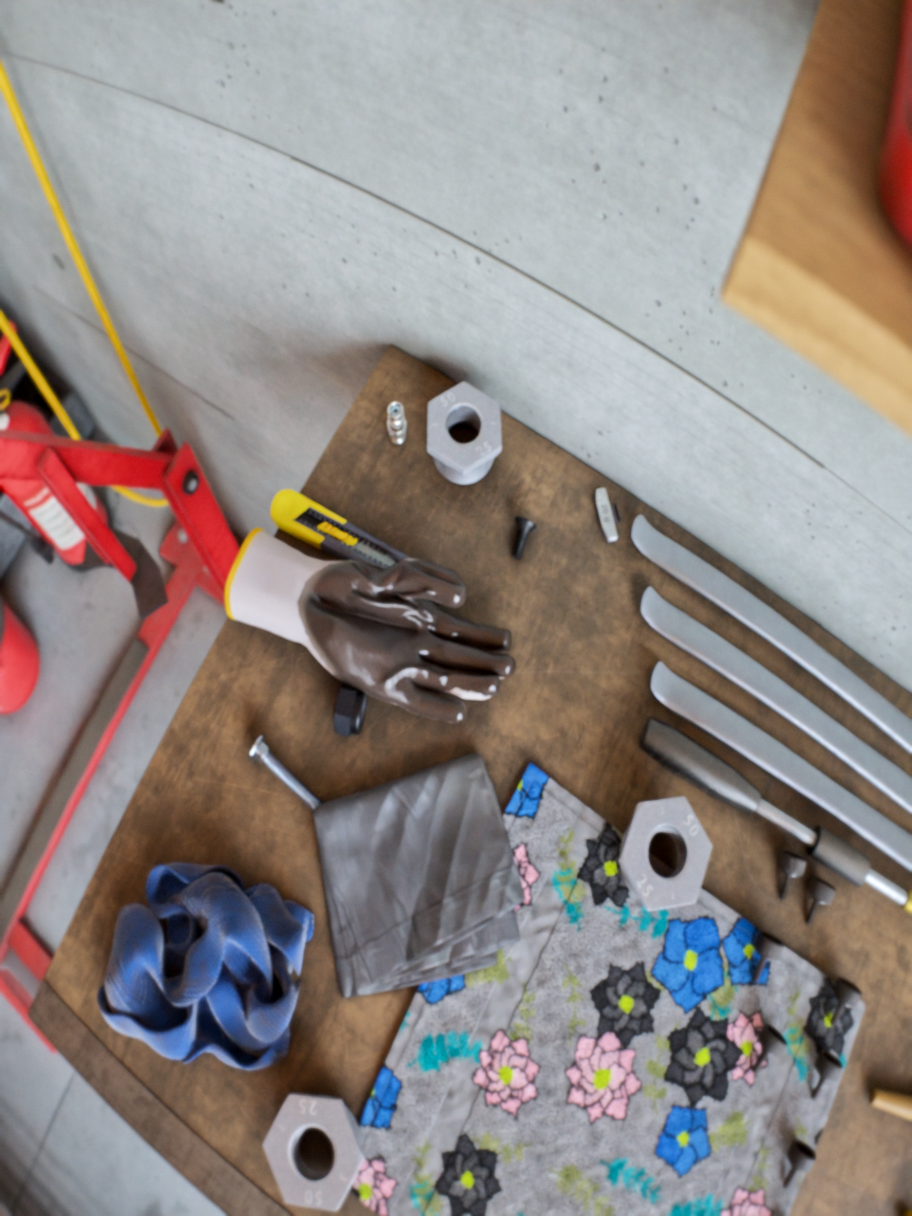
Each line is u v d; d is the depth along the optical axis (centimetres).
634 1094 46.2
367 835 50.8
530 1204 43.5
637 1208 43.5
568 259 46.5
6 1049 115.1
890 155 15.4
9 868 126.8
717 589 58.0
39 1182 107.2
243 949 44.5
